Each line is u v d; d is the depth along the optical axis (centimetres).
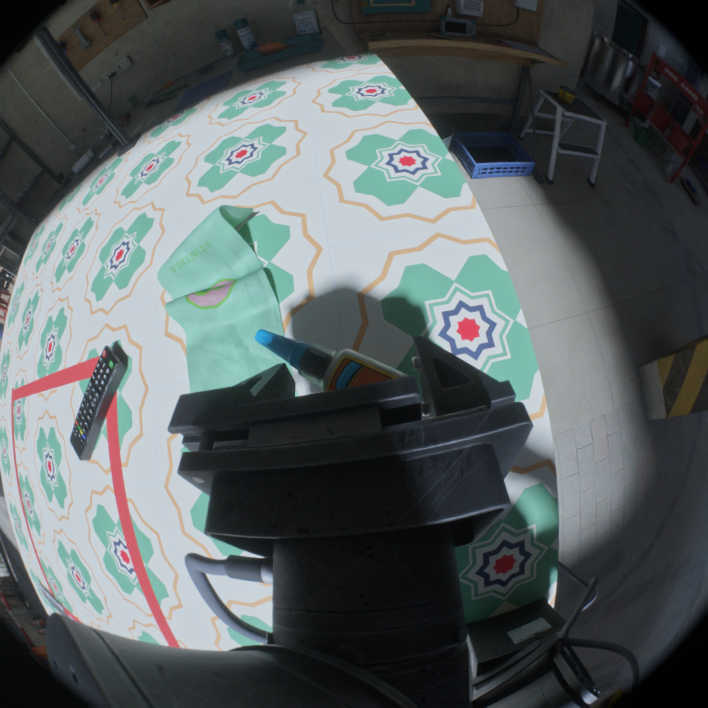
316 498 6.7
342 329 26.5
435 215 28.5
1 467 30.9
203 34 61.9
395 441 7.0
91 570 21.9
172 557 22.3
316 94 39.2
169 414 26.7
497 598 17.5
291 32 75.0
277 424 8.5
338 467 7.1
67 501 25.6
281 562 6.2
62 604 18.6
